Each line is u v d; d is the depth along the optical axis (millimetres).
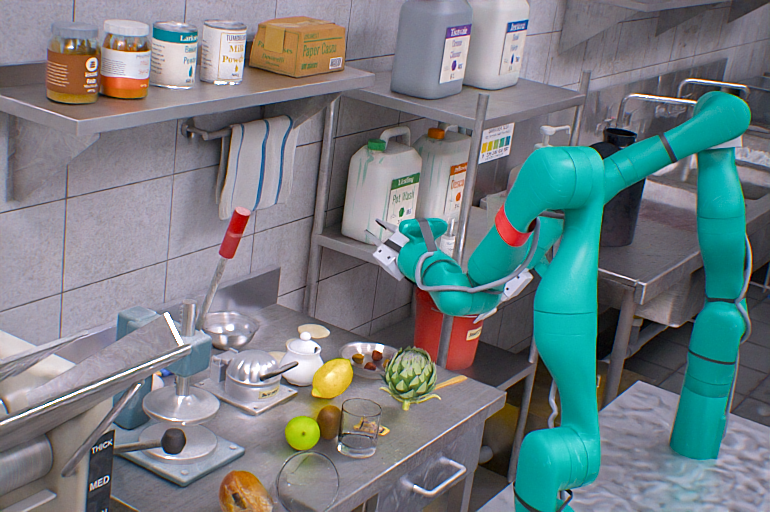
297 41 2485
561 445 1732
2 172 2175
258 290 2913
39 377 1858
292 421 2288
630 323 3333
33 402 1862
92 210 2394
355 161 2994
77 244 2386
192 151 2597
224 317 2764
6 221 2216
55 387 1826
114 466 2172
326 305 3252
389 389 2488
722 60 5516
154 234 2571
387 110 3225
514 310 4373
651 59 4808
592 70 4334
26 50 2141
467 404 2590
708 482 2363
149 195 2522
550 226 2323
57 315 2398
